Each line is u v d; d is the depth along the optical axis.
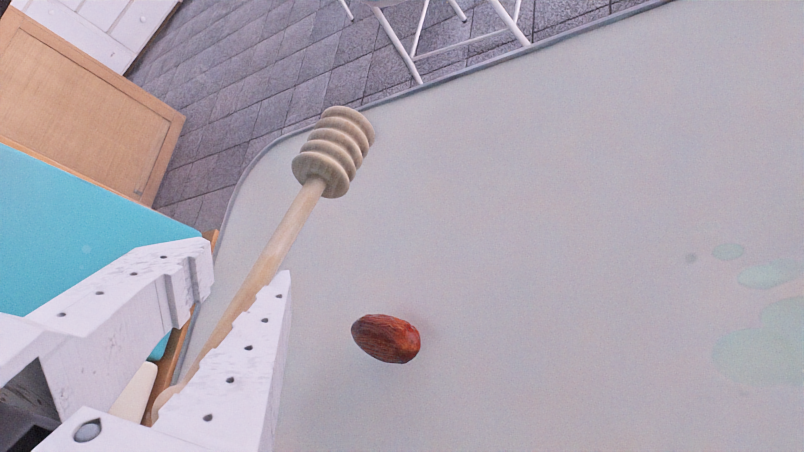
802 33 0.261
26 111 2.188
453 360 0.302
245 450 0.096
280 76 2.297
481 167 0.351
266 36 2.571
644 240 0.265
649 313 0.249
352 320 0.362
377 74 1.851
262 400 0.107
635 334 0.249
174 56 3.296
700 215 0.254
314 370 0.364
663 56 0.303
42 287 0.831
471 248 0.328
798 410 0.202
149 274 0.139
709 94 0.277
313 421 0.345
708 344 0.229
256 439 0.099
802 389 0.204
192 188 2.351
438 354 0.309
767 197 0.240
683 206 0.260
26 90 2.200
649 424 0.230
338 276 0.390
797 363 0.208
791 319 0.215
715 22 0.293
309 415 0.349
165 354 0.965
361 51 1.980
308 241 0.429
